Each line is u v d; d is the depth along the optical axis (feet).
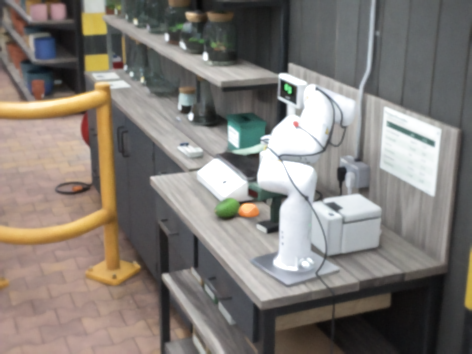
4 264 14.058
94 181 16.860
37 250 14.634
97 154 16.158
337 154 9.194
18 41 26.951
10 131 22.506
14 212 16.472
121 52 28.351
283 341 8.448
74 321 12.114
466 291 7.330
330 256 7.619
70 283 13.342
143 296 12.895
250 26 11.398
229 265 7.413
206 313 9.178
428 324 7.706
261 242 7.929
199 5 13.206
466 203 7.162
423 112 7.611
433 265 7.450
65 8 23.562
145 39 13.210
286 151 7.179
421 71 7.564
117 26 14.998
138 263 14.103
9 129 22.710
